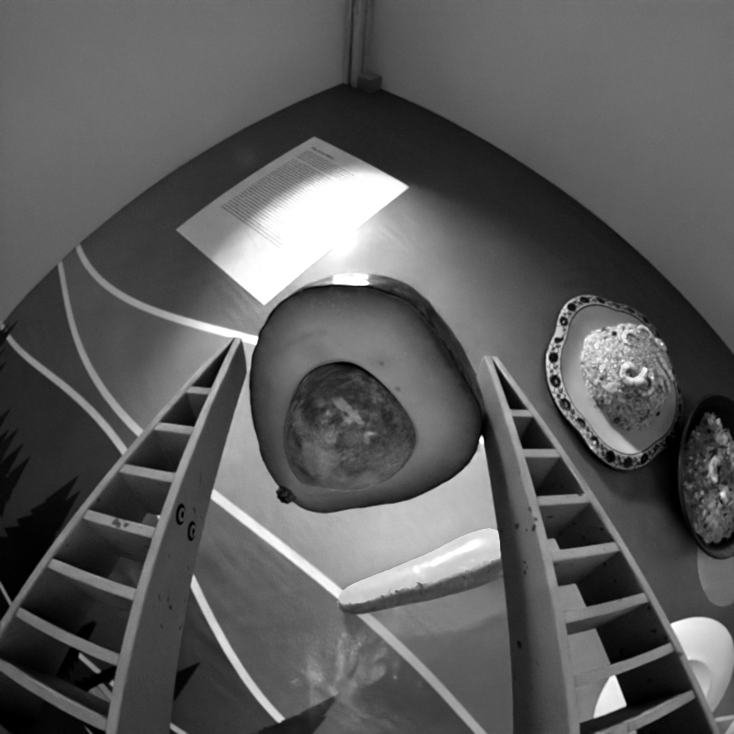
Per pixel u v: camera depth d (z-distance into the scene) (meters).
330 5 0.498
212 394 0.093
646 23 0.256
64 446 0.388
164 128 0.490
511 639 0.067
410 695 0.311
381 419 0.101
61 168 0.387
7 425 0.387
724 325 0.488
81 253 0.500
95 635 0.303
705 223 0.414
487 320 0.483
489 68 0.506
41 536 0.340
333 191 0.555
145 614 0.051
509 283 0.508
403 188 0.566
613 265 0.541
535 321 0.487
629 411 0.408
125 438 0.400
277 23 0.468
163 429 0.082
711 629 0.266
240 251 0.504
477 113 0.602
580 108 0.452
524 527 0.074
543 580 0.062
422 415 0.106
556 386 0.435
